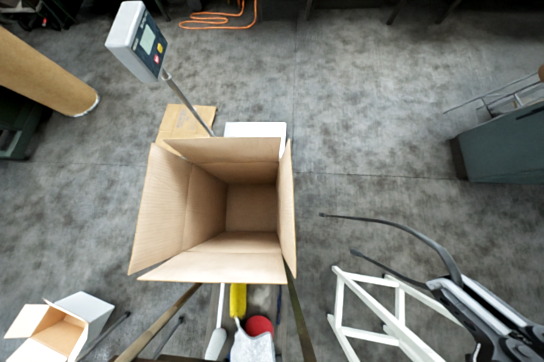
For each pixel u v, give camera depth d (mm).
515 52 1329
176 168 553
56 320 983
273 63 1439
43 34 1700
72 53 1608
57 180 1271
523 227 1013
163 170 493
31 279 1098
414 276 980
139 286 1050
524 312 908
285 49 1471
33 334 892
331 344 921
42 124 1413
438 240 1021
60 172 1287
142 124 1356
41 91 1144
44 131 1394
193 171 656
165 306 1014
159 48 526
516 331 101
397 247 1024
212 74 1446
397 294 860
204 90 1408
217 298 798
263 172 823
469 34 1399
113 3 1762
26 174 1300
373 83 1331
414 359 713
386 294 965
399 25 1467
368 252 1026
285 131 1267
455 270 118
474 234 1018
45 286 1082
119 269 1083
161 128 1320
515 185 1076
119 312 1020
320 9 1570
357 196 1115
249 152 550
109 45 419
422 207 1074
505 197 1061
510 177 872
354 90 1325
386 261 1008
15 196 1257
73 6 1724
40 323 904
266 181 1090
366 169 1158
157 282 1050
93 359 966
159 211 471
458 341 893
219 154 567
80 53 1602
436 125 1211
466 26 1422
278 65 1430
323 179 1157
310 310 966
